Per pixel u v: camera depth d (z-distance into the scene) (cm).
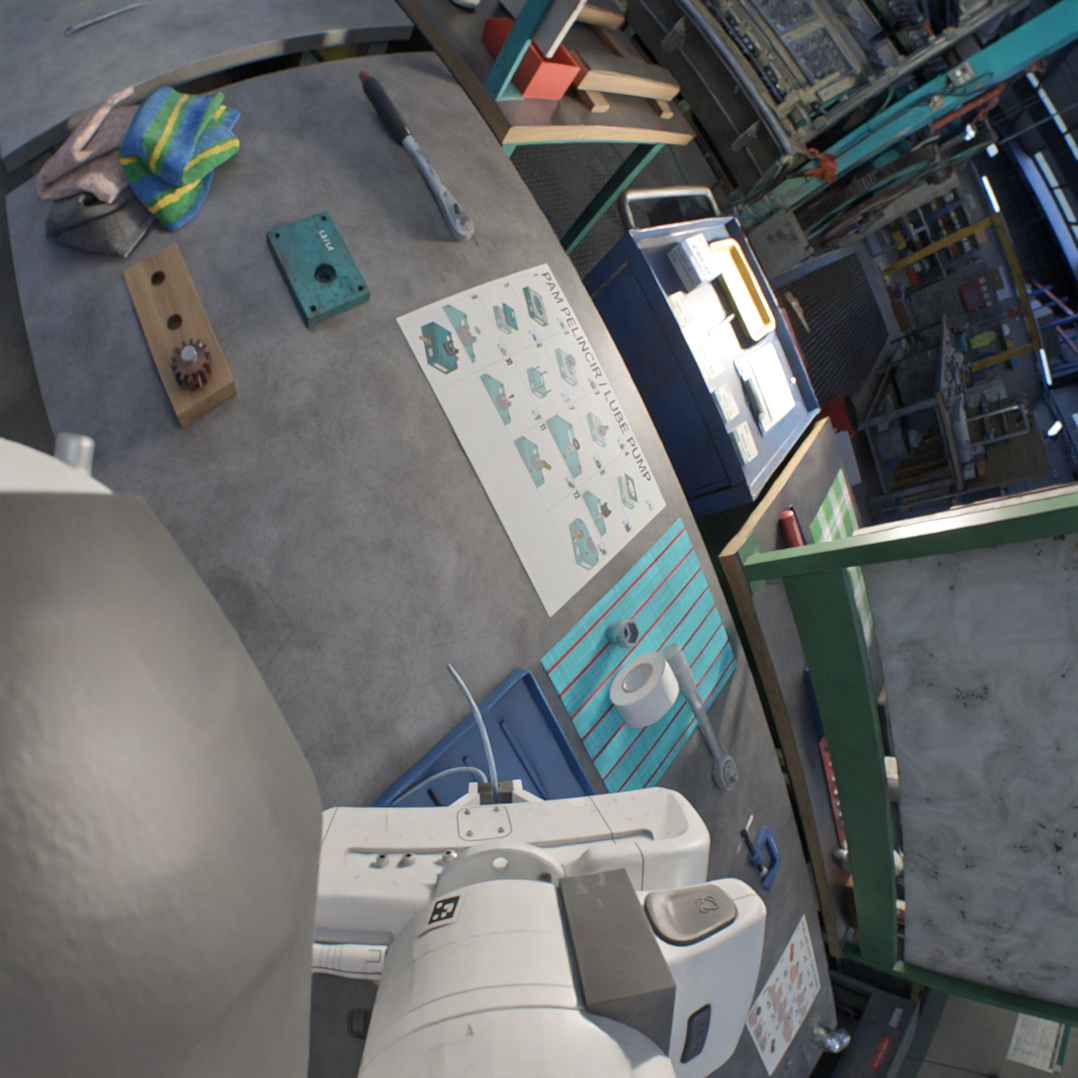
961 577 43.0
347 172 45.7
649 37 208.3
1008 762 42.5
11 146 23.4
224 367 36.5
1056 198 447.3
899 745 61.1
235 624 38.4
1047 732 35.4
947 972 62.3
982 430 257.3
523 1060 6.9
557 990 8.6
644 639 60.2
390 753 44.2
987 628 41.5
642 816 20.2
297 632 41.1
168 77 34.5
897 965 75.5
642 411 64.1
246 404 39.9
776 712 79.7
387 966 11.4
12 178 70.2
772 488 84.9
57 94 25.7
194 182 35.6
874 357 376.4
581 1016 8.0
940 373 238.8
